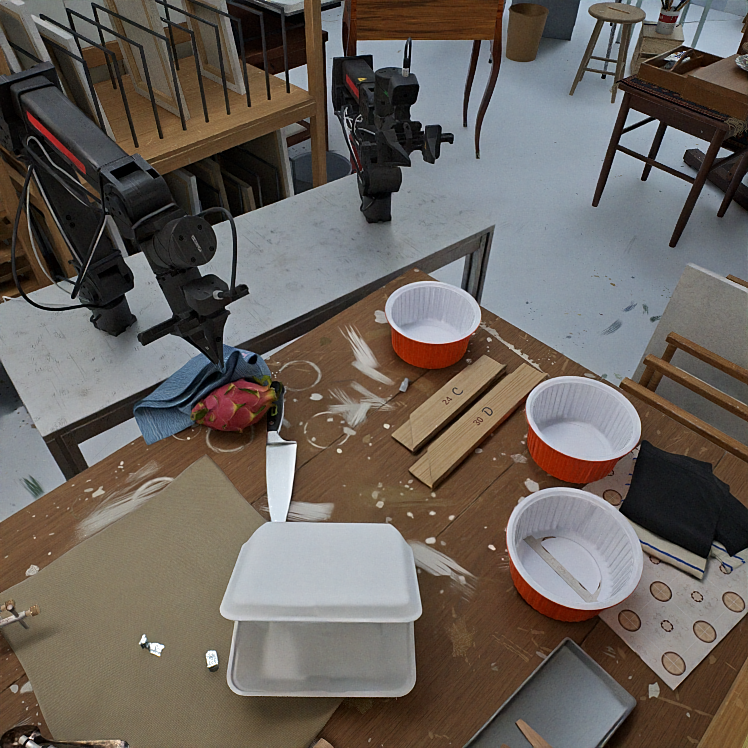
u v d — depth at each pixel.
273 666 0.720
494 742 0.673
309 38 2.026
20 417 2.102
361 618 0.618
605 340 2.422
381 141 1.086
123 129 1.953
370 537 0.748
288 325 1.170
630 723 0.691
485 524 0.859
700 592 0.794
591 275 2.706
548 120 3.753
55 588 0.783
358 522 0.857
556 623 0.767
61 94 0.847
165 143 1.895
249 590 0.634
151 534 0.837
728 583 0.803
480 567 0.815
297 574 0.666
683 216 2.747
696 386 1.408
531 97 3.978
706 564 0.821
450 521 0.861
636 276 2.707
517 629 0.761
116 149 0.824
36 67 0.853
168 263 0.813
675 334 1.525
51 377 1.053
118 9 1.925
